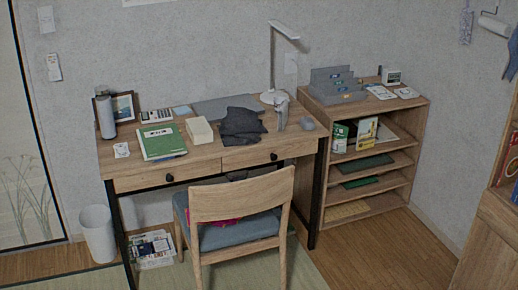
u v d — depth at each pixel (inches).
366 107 88.37
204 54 85.29
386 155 101.34
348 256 93.05
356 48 97.46
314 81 91.11
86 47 75.86
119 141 76.09
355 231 99.76
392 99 91.91
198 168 73.74
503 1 68.29
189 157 72.05
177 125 81.07
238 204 64.53
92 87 79.91
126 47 78.79
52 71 74.51
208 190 62.00
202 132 74.72
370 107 88.42
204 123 77.39
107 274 87.05
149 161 70.89
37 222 89.80
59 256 90.47
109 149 73.82
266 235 74.94
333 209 102.71
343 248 95.14
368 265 90.72
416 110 96.01
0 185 82.46
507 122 60.73
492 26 69.31
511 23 67.84
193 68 85.87
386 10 95.39
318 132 79.43
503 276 64.62
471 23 74.92
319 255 93.37
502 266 64.65
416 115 96.34
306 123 79.63
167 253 91.97
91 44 75.97
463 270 73.95
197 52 84.56
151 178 71.30
